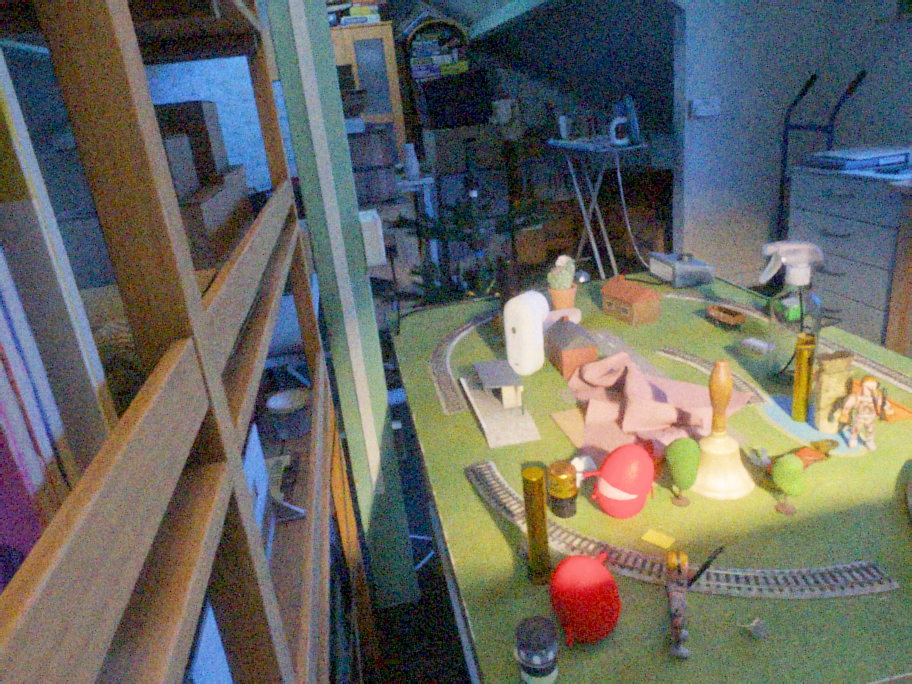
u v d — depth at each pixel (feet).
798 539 2.300
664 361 3.824
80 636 0.599
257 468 2.638
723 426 2.566
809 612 1.996
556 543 2.397
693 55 10.767
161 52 3.368
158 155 1.094
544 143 20.807
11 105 0.899
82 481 0.706
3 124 0.884
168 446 0.925
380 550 4.957
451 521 2.609
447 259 15.536
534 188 16.214
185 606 0.871
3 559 0.727
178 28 2.981
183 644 0.840
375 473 4.684
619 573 2.230
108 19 0.978
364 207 11.632
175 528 1.038
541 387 3.674
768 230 12.006
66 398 1.013
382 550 4.960
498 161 14.727
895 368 3.430
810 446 2.835
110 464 0.735
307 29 3.719
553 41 16.209
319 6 3.738
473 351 4.297
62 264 0.974
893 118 9.955
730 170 11.511
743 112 11.220
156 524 0.831
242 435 1.389
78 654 0.591
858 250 8.682
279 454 3.417
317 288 6.296
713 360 3.764
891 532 2.285
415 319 5.051
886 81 9.974
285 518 2.846
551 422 3.283
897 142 9.952
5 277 0.811
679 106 11.189
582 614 1.865
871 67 10.205
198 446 1.214
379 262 4.188
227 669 1.792
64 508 0.659
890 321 8.153
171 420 0.957
